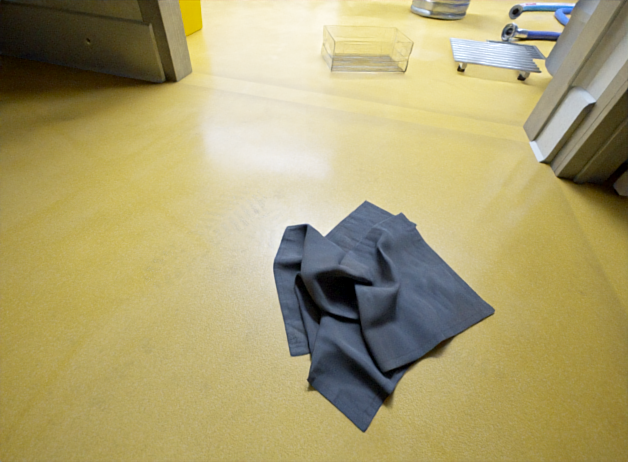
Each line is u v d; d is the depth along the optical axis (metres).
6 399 0.394
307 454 0.371
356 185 0.734
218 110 0.952
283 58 1.302
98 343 0.447
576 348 0.484
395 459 0.373
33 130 0.818
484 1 2.427
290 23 1.685
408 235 0.616
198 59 1.239
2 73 1.043
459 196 0.728
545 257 0.611
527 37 1.696
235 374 0.429
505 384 0.440
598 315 0.527
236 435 0.380
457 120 0.998
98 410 0.391
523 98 1.151
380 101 1.063
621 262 0.613
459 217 0.677
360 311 0.467
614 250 0.635
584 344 0.489
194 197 0.673
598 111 0.710
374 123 0.951
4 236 0.572
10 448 0.361
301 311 0.492
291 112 0.969
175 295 0.507
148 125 0.869
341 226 0.631
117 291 0.506
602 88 0.719
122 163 0.742
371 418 0.400
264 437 0.381
